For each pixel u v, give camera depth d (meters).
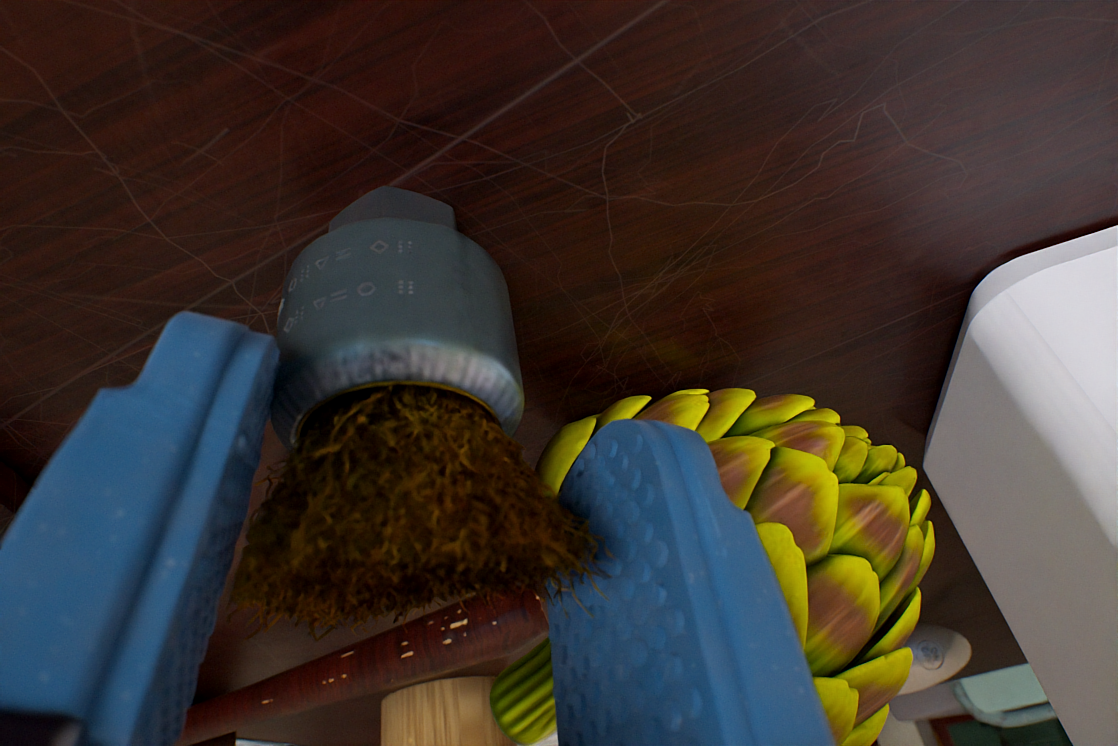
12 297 0.119
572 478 0.108
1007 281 0.147
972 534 0.192
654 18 0.096
